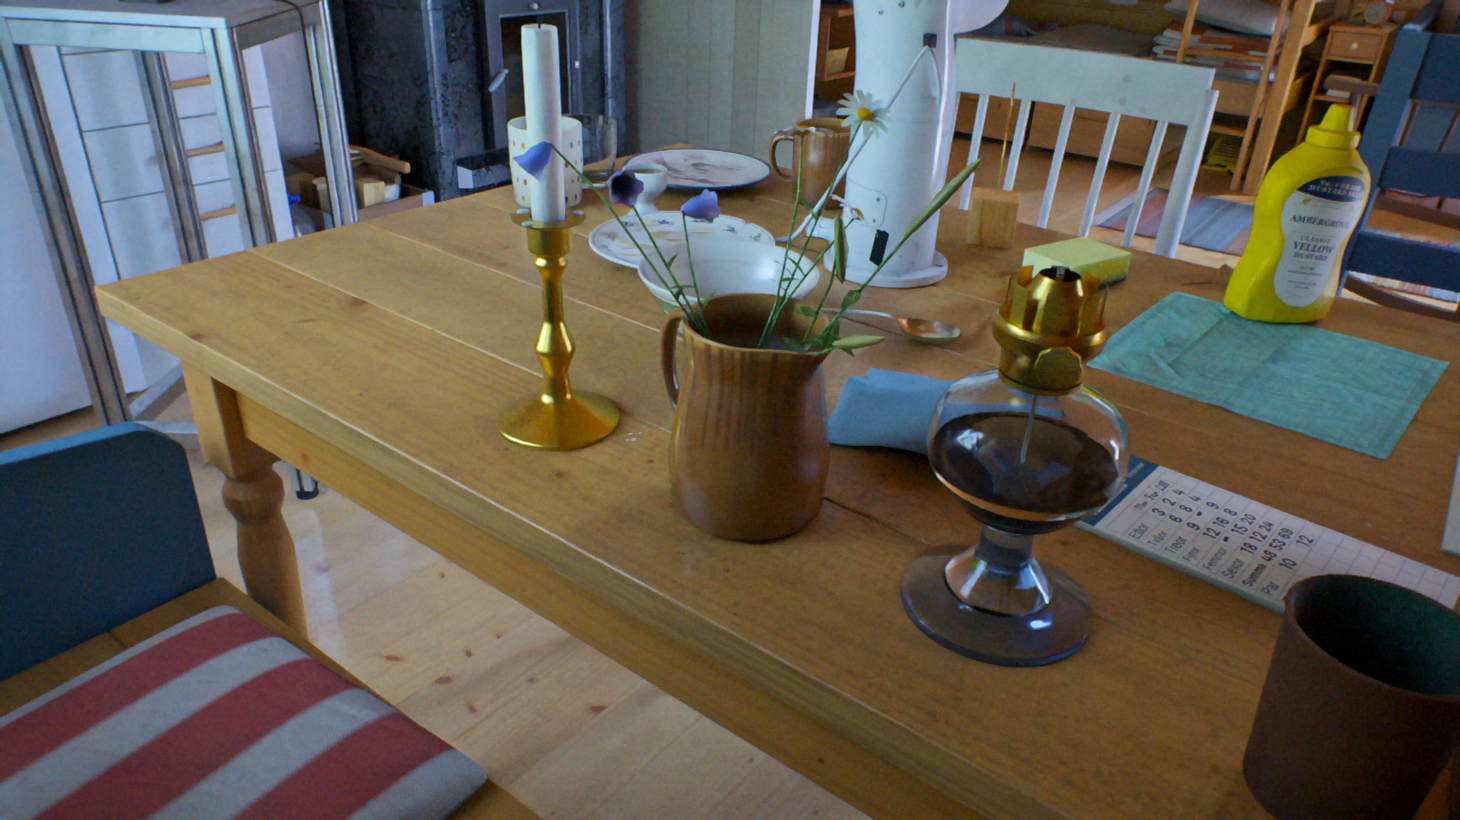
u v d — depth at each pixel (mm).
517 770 1388
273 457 991
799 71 3118
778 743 630
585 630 719
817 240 1110
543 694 1516
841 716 504
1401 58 1260
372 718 858
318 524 1873
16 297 2003
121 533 926
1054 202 3978
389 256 1009
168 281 926
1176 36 4296
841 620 546
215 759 814
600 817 1325
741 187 1229
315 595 1695
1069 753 470
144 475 925
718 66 3288
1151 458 716
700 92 3366
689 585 567
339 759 818
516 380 781
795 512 600
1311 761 416
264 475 998
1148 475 685
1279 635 431
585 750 1424
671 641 661
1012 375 487
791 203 1230
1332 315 975
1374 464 722
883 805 591
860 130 956
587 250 1050
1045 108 4566
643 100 3515
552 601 732
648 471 672
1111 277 1014
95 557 914
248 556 1025
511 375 788
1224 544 617
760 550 599
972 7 917
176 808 771
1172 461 713
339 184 2043
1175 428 757
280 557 1037
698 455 586
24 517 856
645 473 669
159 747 822
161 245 2188
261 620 961
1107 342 892
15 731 831
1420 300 3169
